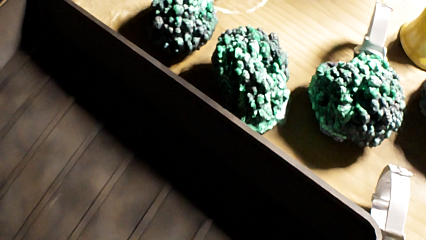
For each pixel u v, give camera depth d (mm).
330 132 395
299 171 327
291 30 483
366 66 375
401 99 379
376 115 360
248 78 379
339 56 460
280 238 358
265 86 373
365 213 304
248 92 381
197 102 372
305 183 330
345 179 385
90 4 524
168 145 410
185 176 392
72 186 391
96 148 411
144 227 366
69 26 471
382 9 411
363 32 478
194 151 403
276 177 354
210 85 447
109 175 396
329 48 467
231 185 383
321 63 456
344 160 395
